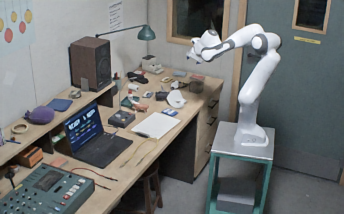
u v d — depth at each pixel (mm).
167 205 3121
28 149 2284
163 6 3414
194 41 2686
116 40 3166
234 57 3325
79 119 2393
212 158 2514
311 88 3140
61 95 2620
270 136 2645
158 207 3090
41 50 2406
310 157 3385
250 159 2453
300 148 3395
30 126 2264
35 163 2269
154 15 3486
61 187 1987
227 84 3455
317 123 3235
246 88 2370
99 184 2134
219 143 2560
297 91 3203
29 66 2340
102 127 2577
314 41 2979
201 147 3293
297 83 3176
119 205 3103
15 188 1960
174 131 2654
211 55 2511
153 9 3467
